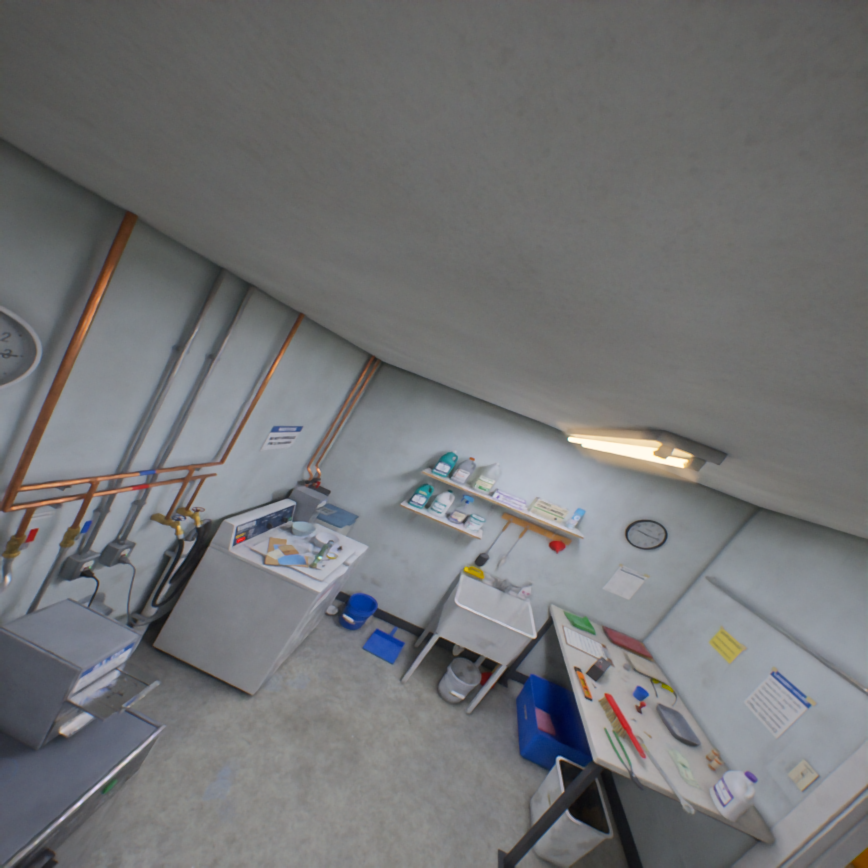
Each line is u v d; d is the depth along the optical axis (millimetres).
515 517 2657
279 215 456
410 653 2661
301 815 1488
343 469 2824
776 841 1362
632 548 2582
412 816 1637
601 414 1069
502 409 2606
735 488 1772
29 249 728
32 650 681
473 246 337
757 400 449
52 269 776
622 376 578
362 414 2755
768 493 1427
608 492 2564
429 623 2861
